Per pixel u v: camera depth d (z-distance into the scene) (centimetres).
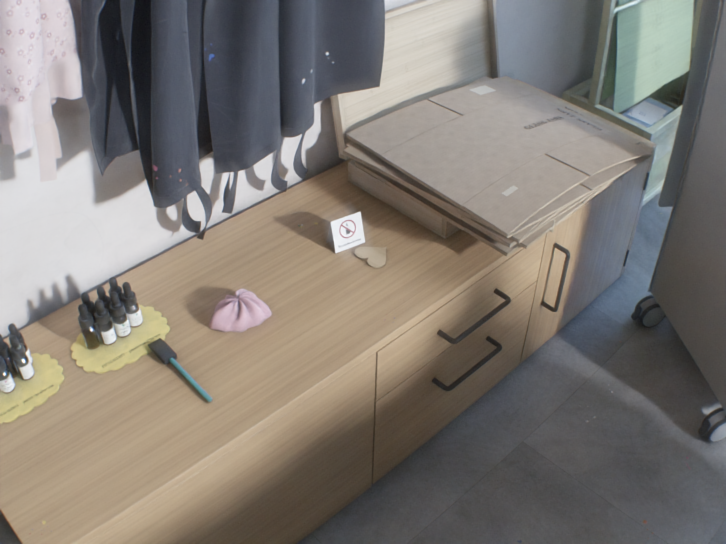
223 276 135.8
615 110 216.4
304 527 137.7
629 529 140.2
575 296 180.0
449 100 161.3
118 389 114.9
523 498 147.2
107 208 128.3
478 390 164.0
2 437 106.2
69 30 96.0
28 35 85.6
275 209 151.3
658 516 142.1
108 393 114.2
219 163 127.3
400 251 141.7
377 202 153.5
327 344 123.4
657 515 142.3
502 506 145.8
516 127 150.4
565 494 147.6
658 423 161.1
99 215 127.8
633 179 172.8
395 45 157.8
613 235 179.9
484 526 142.3
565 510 144.6
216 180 143.7
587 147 144.1
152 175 114.2
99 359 119.3
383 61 157.0
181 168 116.1
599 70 203.1
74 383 115.5
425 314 130.6
